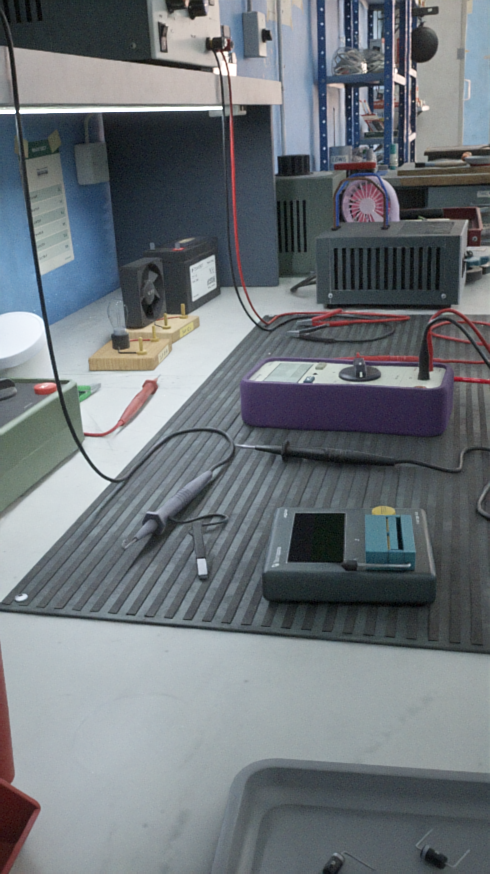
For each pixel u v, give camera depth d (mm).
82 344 1129
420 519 542
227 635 476
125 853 338
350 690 425
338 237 1199
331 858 319
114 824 352
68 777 379
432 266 1177
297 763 357
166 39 843
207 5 920
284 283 1459
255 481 669
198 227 1430
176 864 331
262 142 1358
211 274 1347
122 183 1434
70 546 581
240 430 779
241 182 1388
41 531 611
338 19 4106
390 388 733
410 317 1162
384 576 481
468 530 573
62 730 408
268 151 1360
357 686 428
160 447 748
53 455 709
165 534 590
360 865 323
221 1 2100
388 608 488
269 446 705
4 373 782
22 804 333
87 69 642
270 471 686
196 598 509
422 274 1190
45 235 1232
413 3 5120
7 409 694
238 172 1383
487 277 1411
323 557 500
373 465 678
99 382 958
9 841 342
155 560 557
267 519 605
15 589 530
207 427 780
